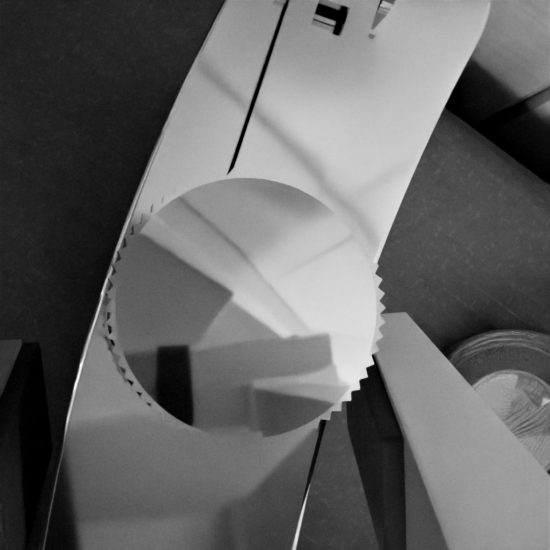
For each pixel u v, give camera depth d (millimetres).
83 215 234
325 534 237
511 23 229
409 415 111
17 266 232
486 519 91
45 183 234
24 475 122
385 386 120
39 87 234
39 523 230
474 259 244
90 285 234
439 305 243
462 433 106
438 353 126
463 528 90
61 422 232
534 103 258
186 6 239
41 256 233
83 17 236
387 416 113
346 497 238
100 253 234
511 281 245
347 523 238
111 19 237
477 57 254
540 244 246
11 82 234
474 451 103
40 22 235
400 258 242
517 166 248
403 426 109
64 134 235
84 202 234
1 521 109
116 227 235
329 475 238
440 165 244
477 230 245
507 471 99
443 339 242
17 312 232
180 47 238
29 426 127
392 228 242
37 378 134
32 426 129
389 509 110
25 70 234
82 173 235
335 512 238
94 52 236
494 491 95
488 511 92
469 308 243
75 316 233
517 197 246
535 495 94
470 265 244
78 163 235
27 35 234
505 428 107
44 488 231
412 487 105
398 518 110
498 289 244
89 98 236
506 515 91
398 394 116
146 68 237
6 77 234
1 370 128
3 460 112
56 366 232
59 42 235
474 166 245
